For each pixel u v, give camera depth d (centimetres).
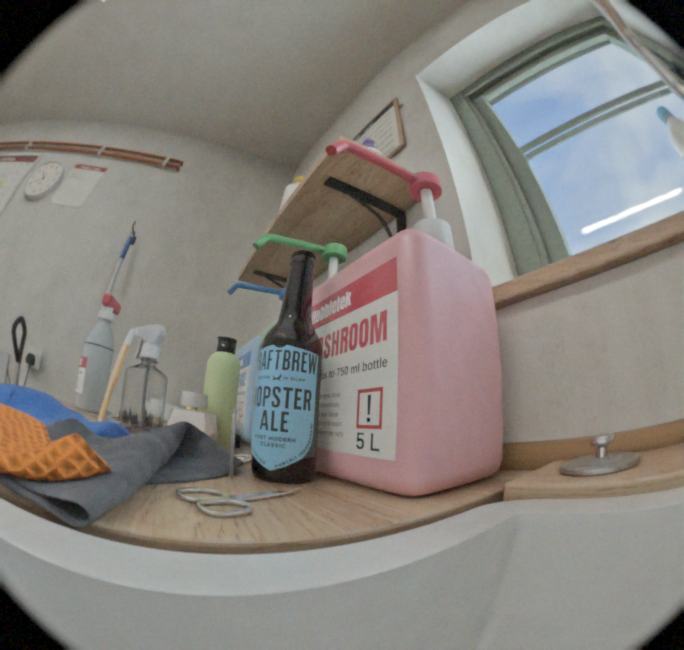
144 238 106.2
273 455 21.1
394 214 56.2
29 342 65.3
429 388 19.2
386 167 28.8
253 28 64.8
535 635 5.9
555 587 7.5
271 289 62.4
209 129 125.7
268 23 63.3
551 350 27.2
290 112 121.4
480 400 22.1
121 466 9.6
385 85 84.0
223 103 109.1
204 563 6.0
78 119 80.0
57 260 78.4
